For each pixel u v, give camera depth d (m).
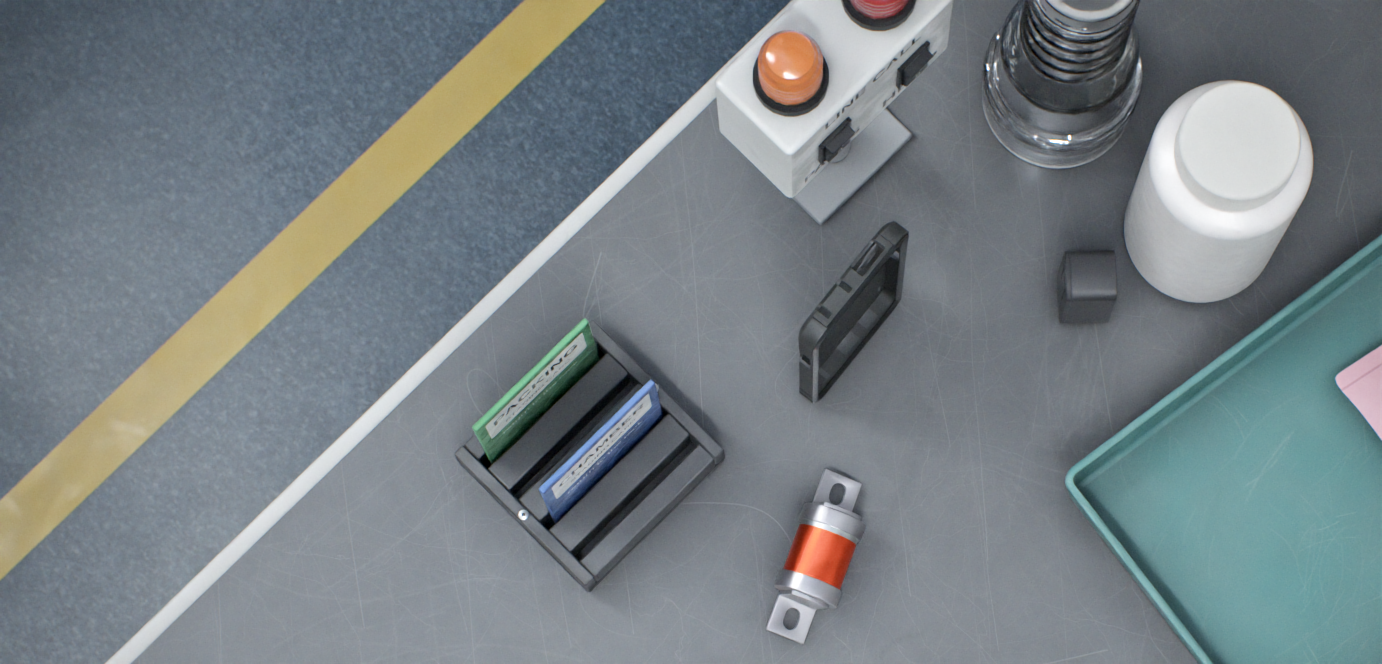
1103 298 2.033
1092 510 2.037
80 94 3.000
